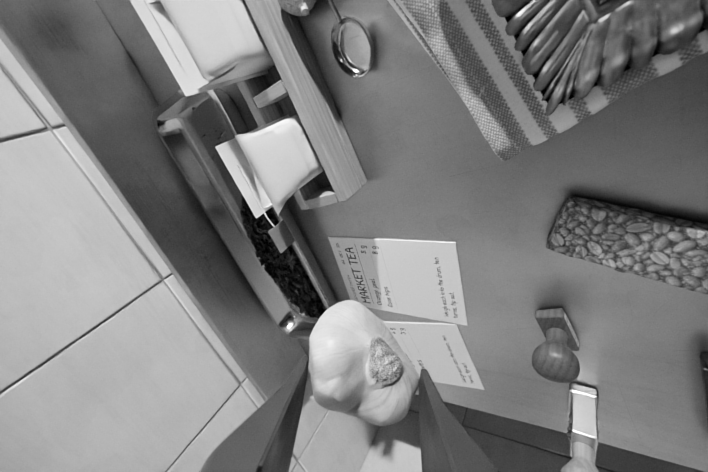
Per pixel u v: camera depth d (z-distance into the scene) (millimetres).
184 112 386
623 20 145
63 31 343
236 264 483
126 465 375
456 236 295
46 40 331
